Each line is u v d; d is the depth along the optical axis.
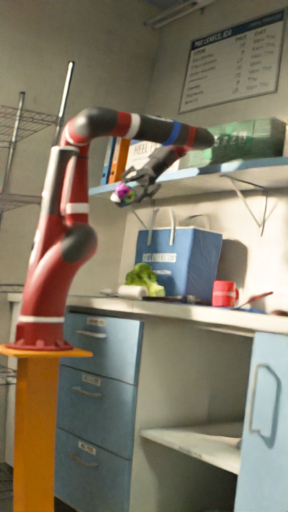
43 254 1.496
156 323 1.794
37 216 2.402
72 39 2.156
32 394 1.591
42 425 1.639
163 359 1.855
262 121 1.745
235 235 2.261
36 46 2.055
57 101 2.237
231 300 2.113
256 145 1.778
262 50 2.017
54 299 1.527
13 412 2.506
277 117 2.029
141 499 1.945
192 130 1.657
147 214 2.636
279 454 1.421
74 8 2.106
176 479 2.035
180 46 2.360
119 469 1.901
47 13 2.034
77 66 2.230
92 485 2.033
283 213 2.081
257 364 1.393
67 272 1.514
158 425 1.914
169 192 2.374
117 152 2.303
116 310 1.861
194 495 2.119
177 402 1.946
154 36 2.443
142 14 2.346
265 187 2.096
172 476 2.018
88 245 1.530
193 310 1.559
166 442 1.777
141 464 1.906
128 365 1.808
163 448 1.956
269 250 2.150
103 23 2.228
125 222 2.758
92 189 2.426
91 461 2.020
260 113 2.084
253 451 1.479
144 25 2.376
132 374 1.797
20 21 1.969
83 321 1.975
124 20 2.294
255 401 1.456
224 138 1.863
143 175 1.805
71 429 2.098
